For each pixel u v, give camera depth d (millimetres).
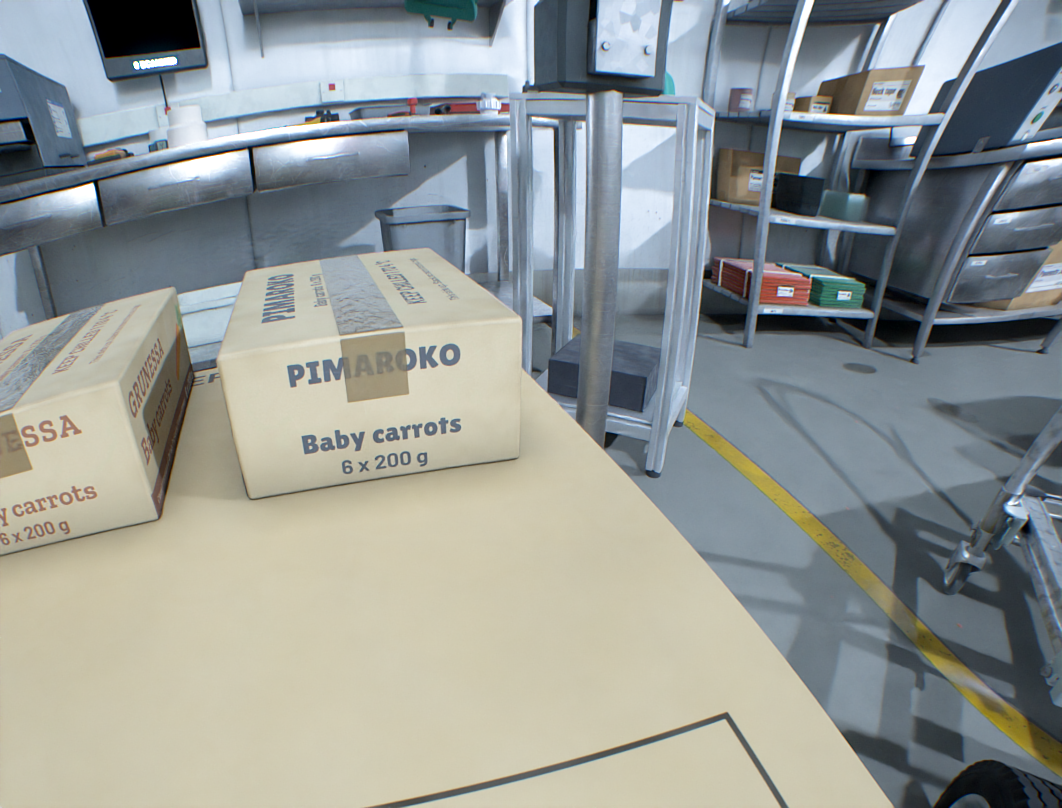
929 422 1866
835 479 1540
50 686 295
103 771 253
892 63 2183
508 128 1737
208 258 2207
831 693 966
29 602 352
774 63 2085
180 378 560
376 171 1574
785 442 1715
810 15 1909
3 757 255
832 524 1370
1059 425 834
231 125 1897
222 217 2119
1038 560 840
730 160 2193
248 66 1771
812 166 2402
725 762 244
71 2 1547
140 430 393
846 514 1402
